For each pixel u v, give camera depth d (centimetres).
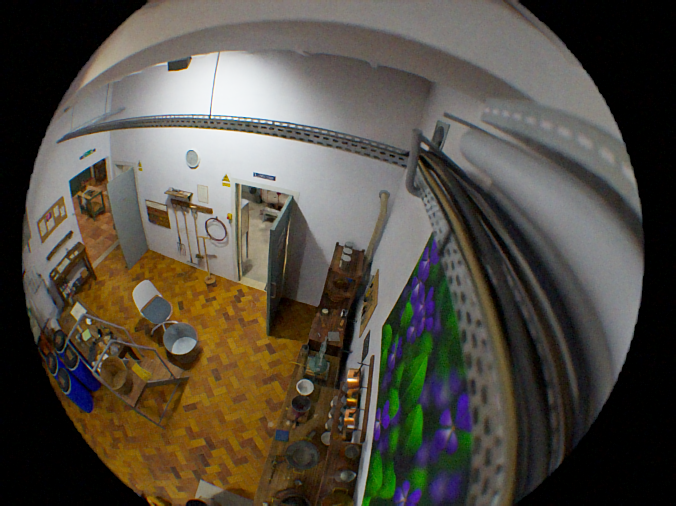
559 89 31.5
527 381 19.1
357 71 233.3
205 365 315.3
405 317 155.3
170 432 208.9
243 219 447.2
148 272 420.2
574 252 14.8
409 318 147.2
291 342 390.2
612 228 9.3
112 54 36.2
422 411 87.1
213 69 243.5
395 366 142.1
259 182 338.7
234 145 310.2
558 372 19.8
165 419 221.6
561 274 25.1
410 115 253.9
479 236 41.8
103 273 370.8
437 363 93.0
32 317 109.4
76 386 133.4
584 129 13.0
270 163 319.6
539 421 13.6
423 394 93.4
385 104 252.1
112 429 153.2
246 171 331.4
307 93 258.0
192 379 289.6
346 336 422.9
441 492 42.9
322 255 393.7
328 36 54.2
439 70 61.7
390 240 280.4
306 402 207.9
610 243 9.2
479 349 31.0
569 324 20.1
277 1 35.5
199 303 403.2
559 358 21.1
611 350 6.6
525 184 24.2
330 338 314.7
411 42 41.8
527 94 38.1
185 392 268.9
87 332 191.7
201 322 373.8
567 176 17.8
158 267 439.3
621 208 11.5
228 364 329.1
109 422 159.6
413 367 115.7
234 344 360.0
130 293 364.8
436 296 117.5
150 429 196.3
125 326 308.7
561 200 17.1
